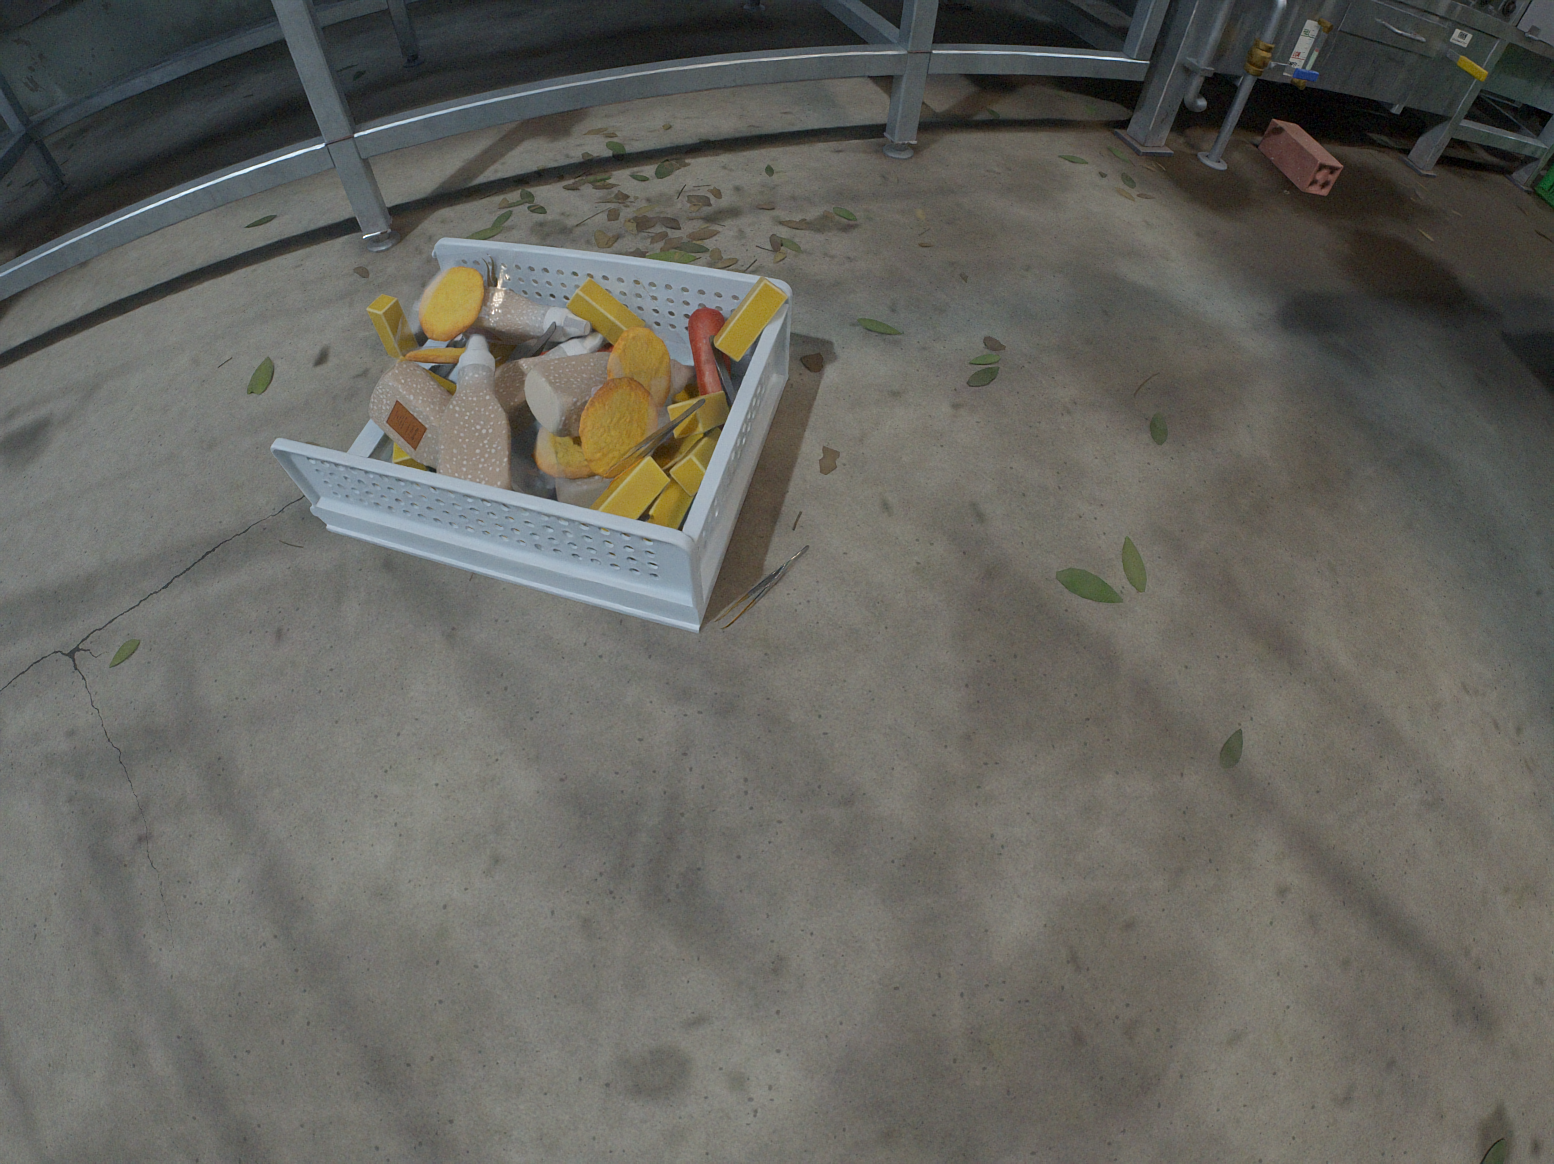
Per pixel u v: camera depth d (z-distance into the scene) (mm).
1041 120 1195
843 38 1386
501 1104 430
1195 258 971
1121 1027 459
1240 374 833
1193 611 648
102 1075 396
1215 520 706
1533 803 525
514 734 580
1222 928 494
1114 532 695
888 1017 471
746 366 772
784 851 536
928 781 566
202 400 787
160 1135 380
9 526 684
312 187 1061
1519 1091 379
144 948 459
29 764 531
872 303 867
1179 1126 415
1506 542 706
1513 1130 361
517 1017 464
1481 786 540
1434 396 847
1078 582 662
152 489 712
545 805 550
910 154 1071
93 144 1337
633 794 557
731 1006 475
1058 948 494
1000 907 512
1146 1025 459
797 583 659
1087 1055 450
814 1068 452
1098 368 821
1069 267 930
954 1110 434
